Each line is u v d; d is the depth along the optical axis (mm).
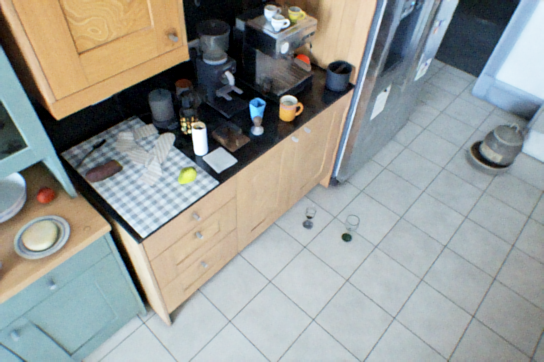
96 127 1745
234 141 1749
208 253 1948
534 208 2786
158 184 1571
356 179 2879
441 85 3767
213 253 1993
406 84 2336
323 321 2152
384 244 2511
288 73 2118
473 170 3009
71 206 1484
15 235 1386
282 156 1982
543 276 2417
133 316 2012
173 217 1482
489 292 2324
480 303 2275
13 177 1477
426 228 2614
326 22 2027
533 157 3149
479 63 4081
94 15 1139
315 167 2453
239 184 1790
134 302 1940
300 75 2042
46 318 1511
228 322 2121
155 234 1496
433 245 2526
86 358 1959
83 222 1438
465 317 2212
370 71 2056
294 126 1859
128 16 1222
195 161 1670
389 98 2438
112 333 1946
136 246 1472
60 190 1532
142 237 1404
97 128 1752
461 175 2966
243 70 2010
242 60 1966
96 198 1512
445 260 2455
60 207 1478
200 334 2068
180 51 1451
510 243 2570
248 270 2335
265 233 2518
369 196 2777
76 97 1232
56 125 1590
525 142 3124
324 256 2427
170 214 1476
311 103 1987
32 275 1290
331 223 2599
